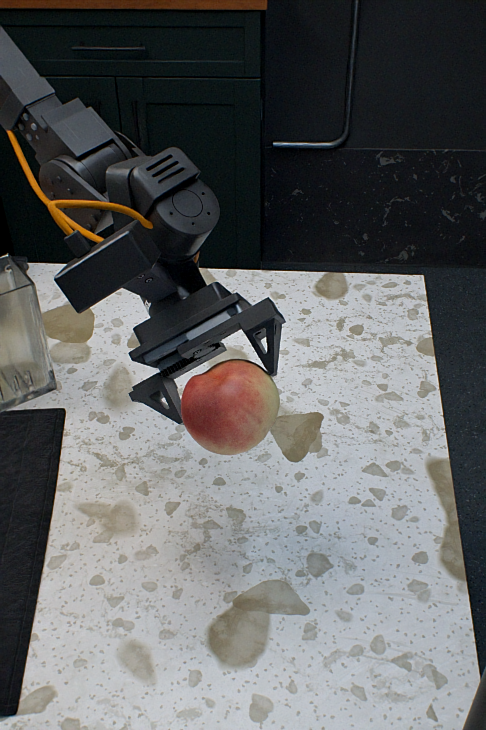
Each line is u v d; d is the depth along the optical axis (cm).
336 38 210.7
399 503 89.0
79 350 107.3
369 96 220.5
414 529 86.6
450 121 224.1
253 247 219.5
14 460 93.4
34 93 73.7
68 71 189.6
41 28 184.0
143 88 191.6
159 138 200.5
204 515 88.2
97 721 72.4
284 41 211.8
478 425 207.5
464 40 209.4
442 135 226.9
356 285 116.4
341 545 85.3
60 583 82.4
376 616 79.4
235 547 85.2
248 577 82.7
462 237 248.1
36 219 217.7
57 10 180.5
